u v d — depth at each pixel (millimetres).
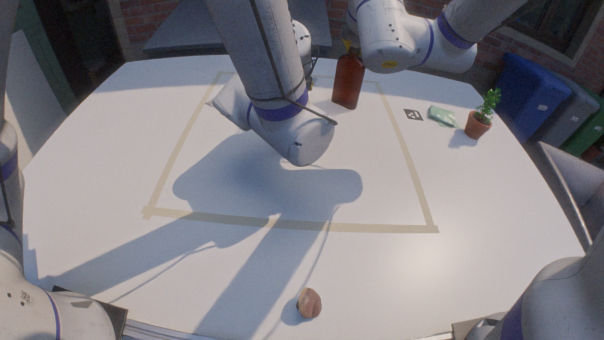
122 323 308
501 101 1645
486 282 422
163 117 722
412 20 360
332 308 396
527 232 506
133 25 1497
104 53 2840
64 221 448
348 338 361
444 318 378
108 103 782
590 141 1573
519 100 1443
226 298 395
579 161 808
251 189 556
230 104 429
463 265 450
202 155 618
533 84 1267
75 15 2192
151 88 849
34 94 1064
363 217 524
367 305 400
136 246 438
